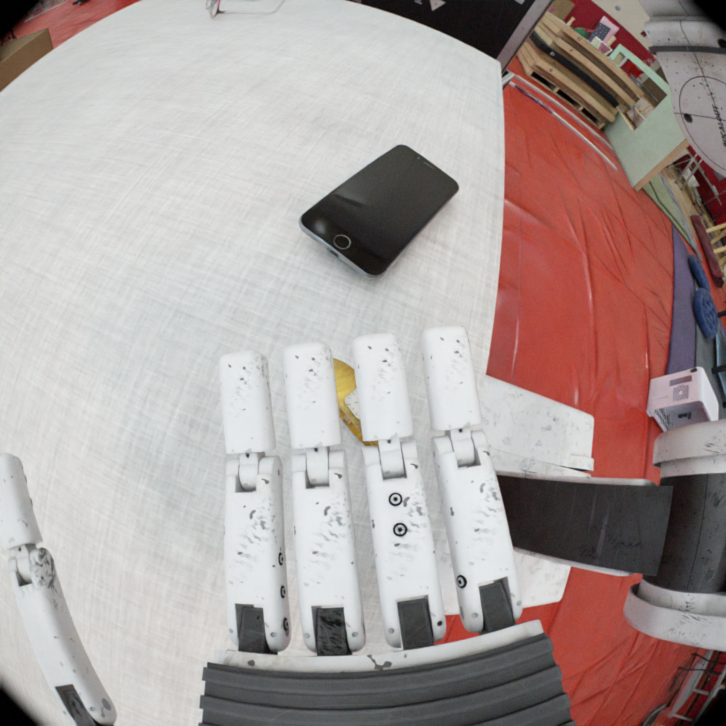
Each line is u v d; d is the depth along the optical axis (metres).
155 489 0.142
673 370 1.570
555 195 1.561
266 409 0.086
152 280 0.167
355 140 0.240
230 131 0.209
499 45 0.539
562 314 1.285
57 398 0.133
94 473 0.132
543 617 0.916
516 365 1.128
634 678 0.966
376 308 0.204
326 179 0.220
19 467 0.055
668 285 1.923
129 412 0.147
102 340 0.150
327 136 0.233
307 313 0.191
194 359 0.165
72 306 0.147
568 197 1.616
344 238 0.189
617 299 1.500
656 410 1.380
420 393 0.199
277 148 0.216
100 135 0.174
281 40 0.268
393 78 0.292
